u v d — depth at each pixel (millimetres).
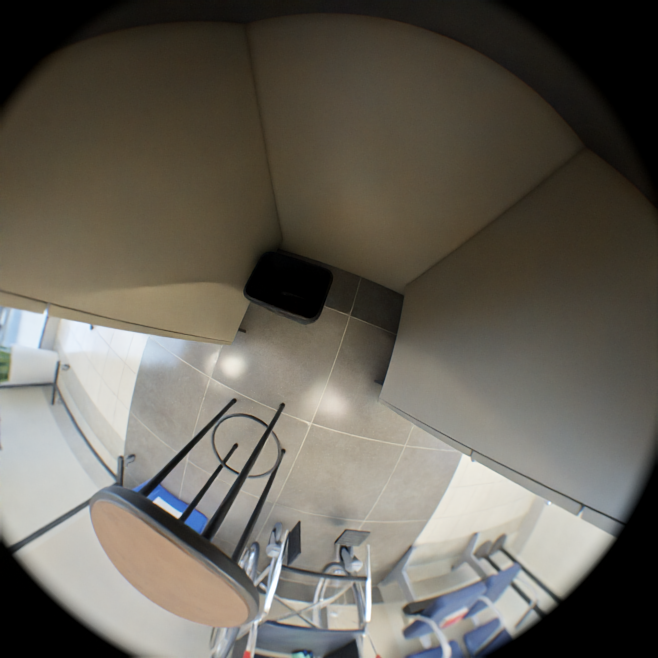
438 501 538
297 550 291
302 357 757
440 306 435
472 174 186
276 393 717
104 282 132
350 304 818
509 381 157
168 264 243
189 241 271
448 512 500
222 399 700
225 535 479
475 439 175
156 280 229
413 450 643
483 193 204
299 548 298
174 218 211
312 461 640
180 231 238
